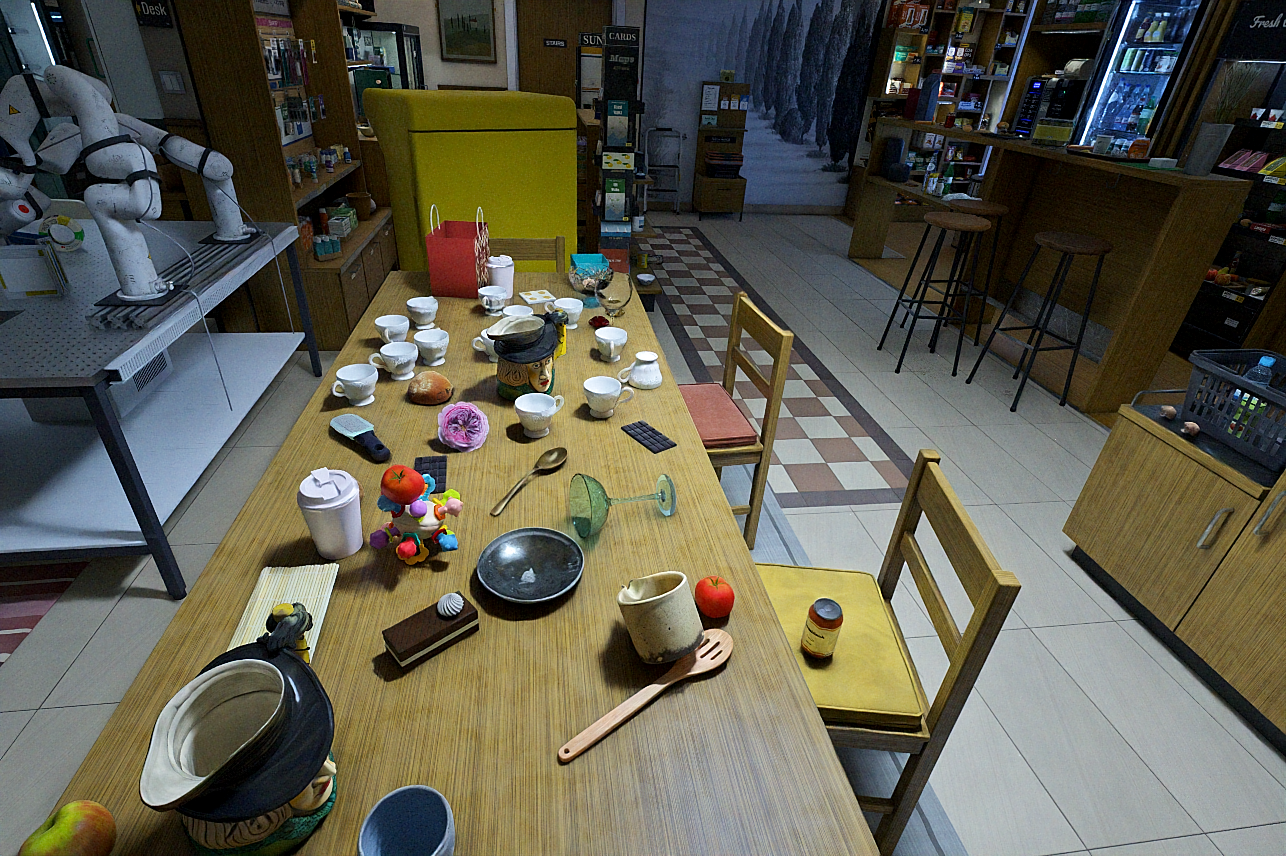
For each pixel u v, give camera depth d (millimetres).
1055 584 2201
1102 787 1576
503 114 2881
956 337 4204
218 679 654
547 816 718
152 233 2647
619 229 3609
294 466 1273
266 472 1251
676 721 828
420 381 1502
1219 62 3831
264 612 939
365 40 5681
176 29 2722
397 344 1640
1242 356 1924
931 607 1239
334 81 4134
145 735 776
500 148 2938
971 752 1640
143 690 828
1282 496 1571
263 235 2612
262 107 2911
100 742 765
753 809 736
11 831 1367
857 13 6426
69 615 1871
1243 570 1697
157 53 2754
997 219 4073
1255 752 1681
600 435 1436
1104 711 1767
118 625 1849
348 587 1001
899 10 6281
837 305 4641
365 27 5129
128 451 1703
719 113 6637
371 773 750
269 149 3000
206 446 2256
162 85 2814
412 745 782
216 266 2214
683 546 1125
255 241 2550
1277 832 1503
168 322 1868
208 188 2370
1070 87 4913
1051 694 1806
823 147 7042
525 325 1567
